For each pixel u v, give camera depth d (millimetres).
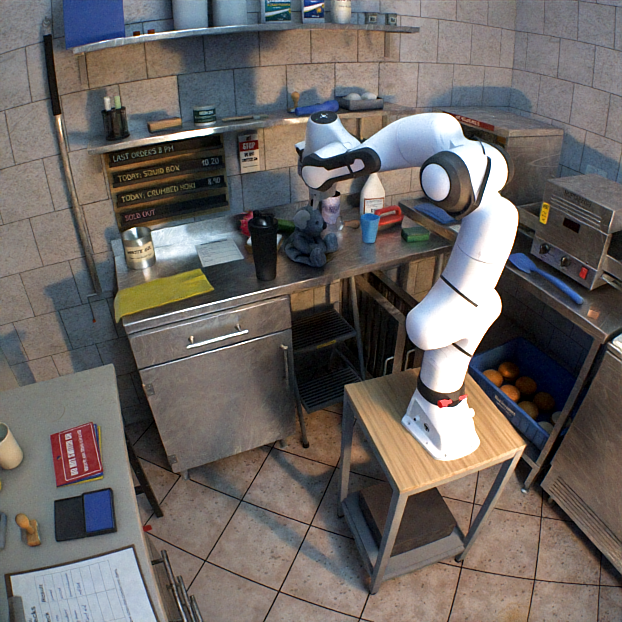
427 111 1884
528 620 1183
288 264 1535
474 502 1666
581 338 1984
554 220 1399
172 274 1497
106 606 655
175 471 1673
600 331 1170
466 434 1039
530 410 1744
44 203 1429
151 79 1381
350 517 1516
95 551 760
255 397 1642
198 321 1375
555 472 1489
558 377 1886
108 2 1089
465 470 1016
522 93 1943
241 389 1593
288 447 1961
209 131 1368
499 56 1878
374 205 1842
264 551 1531
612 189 1336
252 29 1251
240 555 1515
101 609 647
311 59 1568
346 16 1398
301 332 1928
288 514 1670
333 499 1725
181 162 1529
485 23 1756
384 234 1726
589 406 1252
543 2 1602
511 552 1447
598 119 1591
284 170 1760
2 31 1062
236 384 1571
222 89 1499
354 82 1683
